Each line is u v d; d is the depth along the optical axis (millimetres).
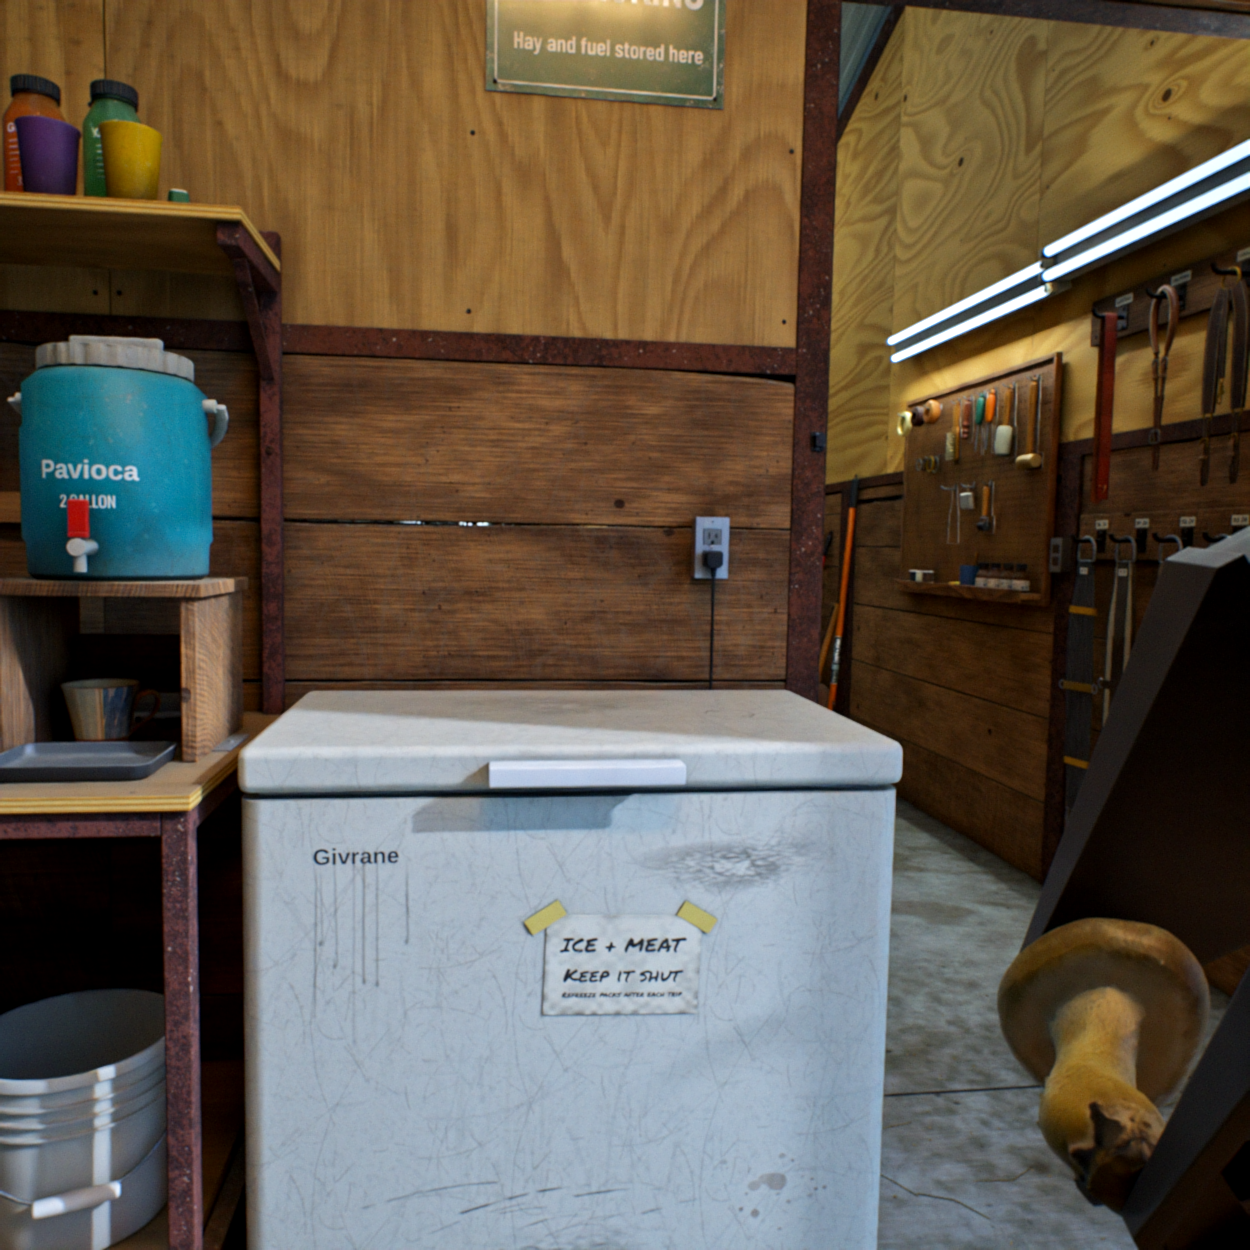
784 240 1819
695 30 1764
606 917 1271
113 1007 1499
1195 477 2646
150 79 1653
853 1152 1346
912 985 2544
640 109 1765
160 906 1764
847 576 5017
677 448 1823
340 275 1719
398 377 1746
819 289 1832
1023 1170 1787
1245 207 2479
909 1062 2159
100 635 1528
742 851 1290
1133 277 2904
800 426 1848
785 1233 1342
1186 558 196
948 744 4032
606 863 1266
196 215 1381
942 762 4083
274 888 1212
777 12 1784
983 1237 1610
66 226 1431
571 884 1262
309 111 1691
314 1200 1250
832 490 5370
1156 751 185
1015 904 3148
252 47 1671
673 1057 1300
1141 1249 130
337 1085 1242
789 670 1884
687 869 1282
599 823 1261
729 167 1795
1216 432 2565
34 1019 1450
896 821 4096
